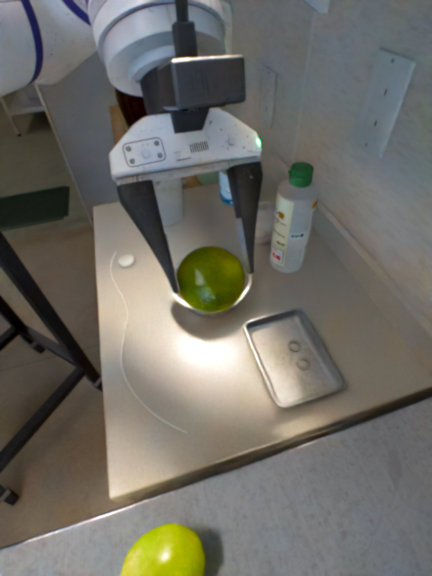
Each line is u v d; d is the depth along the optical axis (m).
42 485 1.048
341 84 0.496
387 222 0.473
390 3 0.378
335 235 0.580
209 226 0.664
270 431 0.389
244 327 0.469
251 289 0.545
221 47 0.229
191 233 0.650
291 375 0.437
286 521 0.288
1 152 2.756
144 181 0.239
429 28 0.340
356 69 0.458
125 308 0.525
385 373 0.435
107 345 0.478
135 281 0.565
